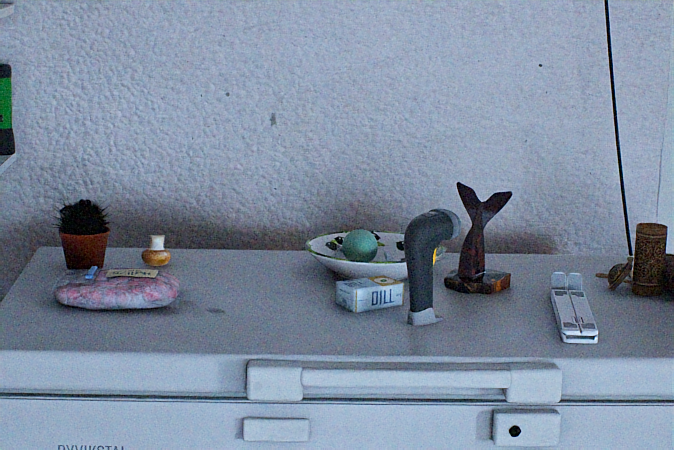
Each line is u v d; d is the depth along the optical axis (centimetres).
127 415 192.8
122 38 269.2
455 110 275.0
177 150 274.2
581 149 277.8
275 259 244.4
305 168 276.3
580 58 273.7
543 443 193.7
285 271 236.5
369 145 275.8
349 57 271.9
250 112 273.3
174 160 274.6
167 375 191.4
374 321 209.1
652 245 224.5
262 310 213.2
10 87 265.0
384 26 271.1
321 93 273.2
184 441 193.9
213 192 276.5
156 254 235.2
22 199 275.3
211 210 277.3
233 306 214.9
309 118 274.2
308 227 278.8
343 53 271.7
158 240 236.3
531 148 277.2
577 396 196.5
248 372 188.2
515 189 278.9
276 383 188.5
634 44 273.6
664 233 224.7
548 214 280.4
